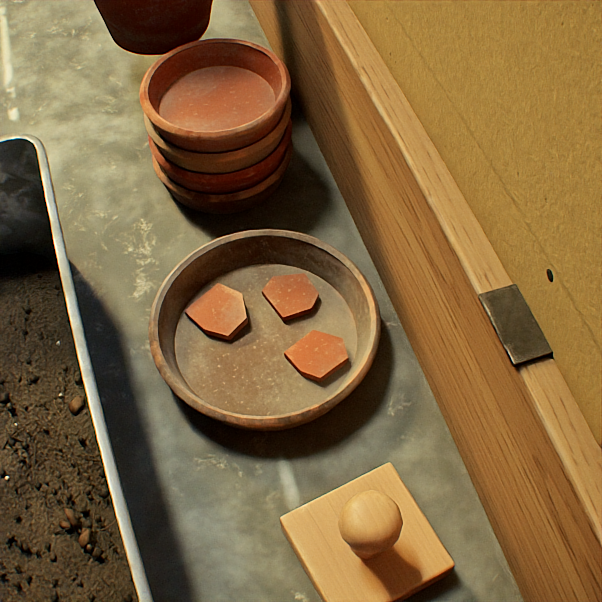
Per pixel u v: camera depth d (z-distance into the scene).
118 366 0.518
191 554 0.452
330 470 0.480
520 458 0.389
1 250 0.559
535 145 0.332
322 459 0.484
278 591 0.440
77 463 0.472
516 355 0.367
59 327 0.518
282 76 0.544
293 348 0.511
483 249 0.403
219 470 0.480
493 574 0.443
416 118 0.454
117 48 0.690
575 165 0.305
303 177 0.604
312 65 0.569
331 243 0.570
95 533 0.450
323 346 0.510
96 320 0.537
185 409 0.502
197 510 0.466
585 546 0.338
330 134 0.574
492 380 0.401
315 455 0.485
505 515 0.429
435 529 0.459
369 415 0.499
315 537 0.441
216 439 0.491
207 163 0.534
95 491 0.464
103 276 0.557
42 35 0.704
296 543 0.439
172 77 0.567
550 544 0.377
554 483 0.356
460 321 0.424
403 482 0.460
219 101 0.557
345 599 0.422
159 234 0.576
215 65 0.577
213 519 0.463
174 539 0.457
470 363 0.425
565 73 0.292
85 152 0.621
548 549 0.381
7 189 0.521
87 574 0.434
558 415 0.354
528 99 0.326
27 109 0.650
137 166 0.612
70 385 0.499
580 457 0.342
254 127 0.519
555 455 0.348
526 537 0.406
